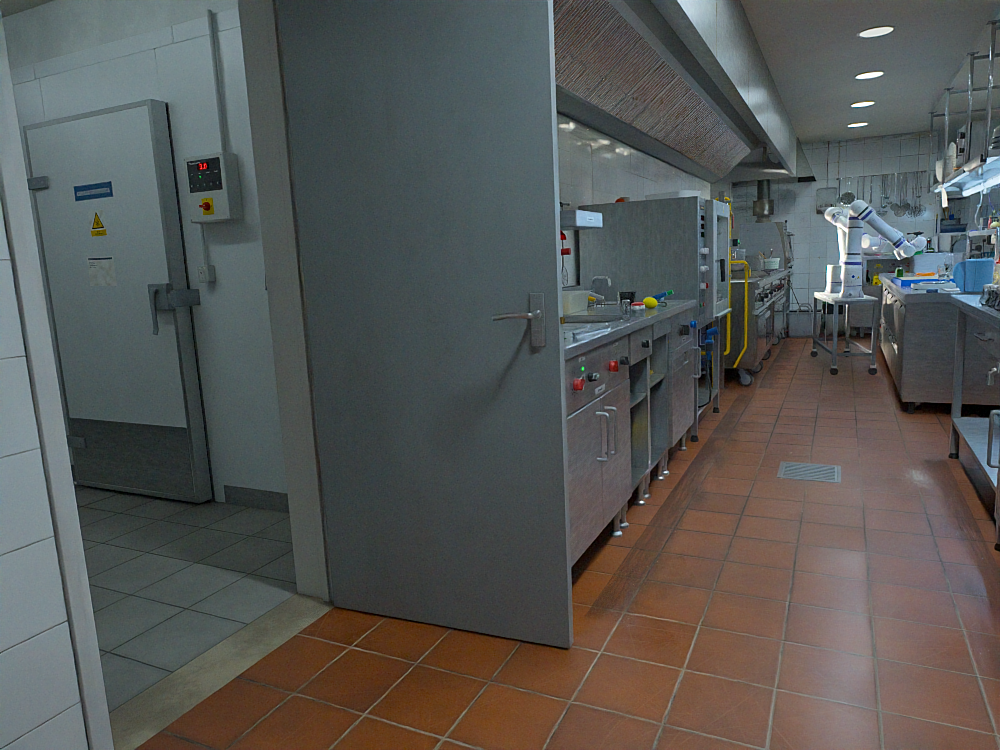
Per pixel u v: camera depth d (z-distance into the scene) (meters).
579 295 3.511
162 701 1.953
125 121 3.344
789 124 7.414
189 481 3.573
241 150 3.186
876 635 2.110
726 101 6.209
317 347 2.278
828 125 7.939
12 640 1.489
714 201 4.302
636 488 3.287
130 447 3.736
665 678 1.947
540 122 1.867
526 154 1.896
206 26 3.154
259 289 3.279
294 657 2.143
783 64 5.207
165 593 2.620
